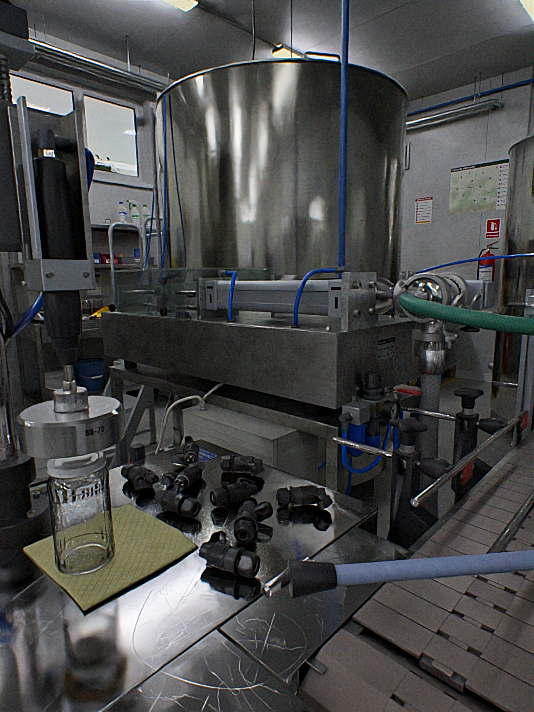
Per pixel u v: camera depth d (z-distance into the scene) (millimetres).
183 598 502
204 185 1955
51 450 481
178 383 1313
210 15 3428
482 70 4427
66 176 491
